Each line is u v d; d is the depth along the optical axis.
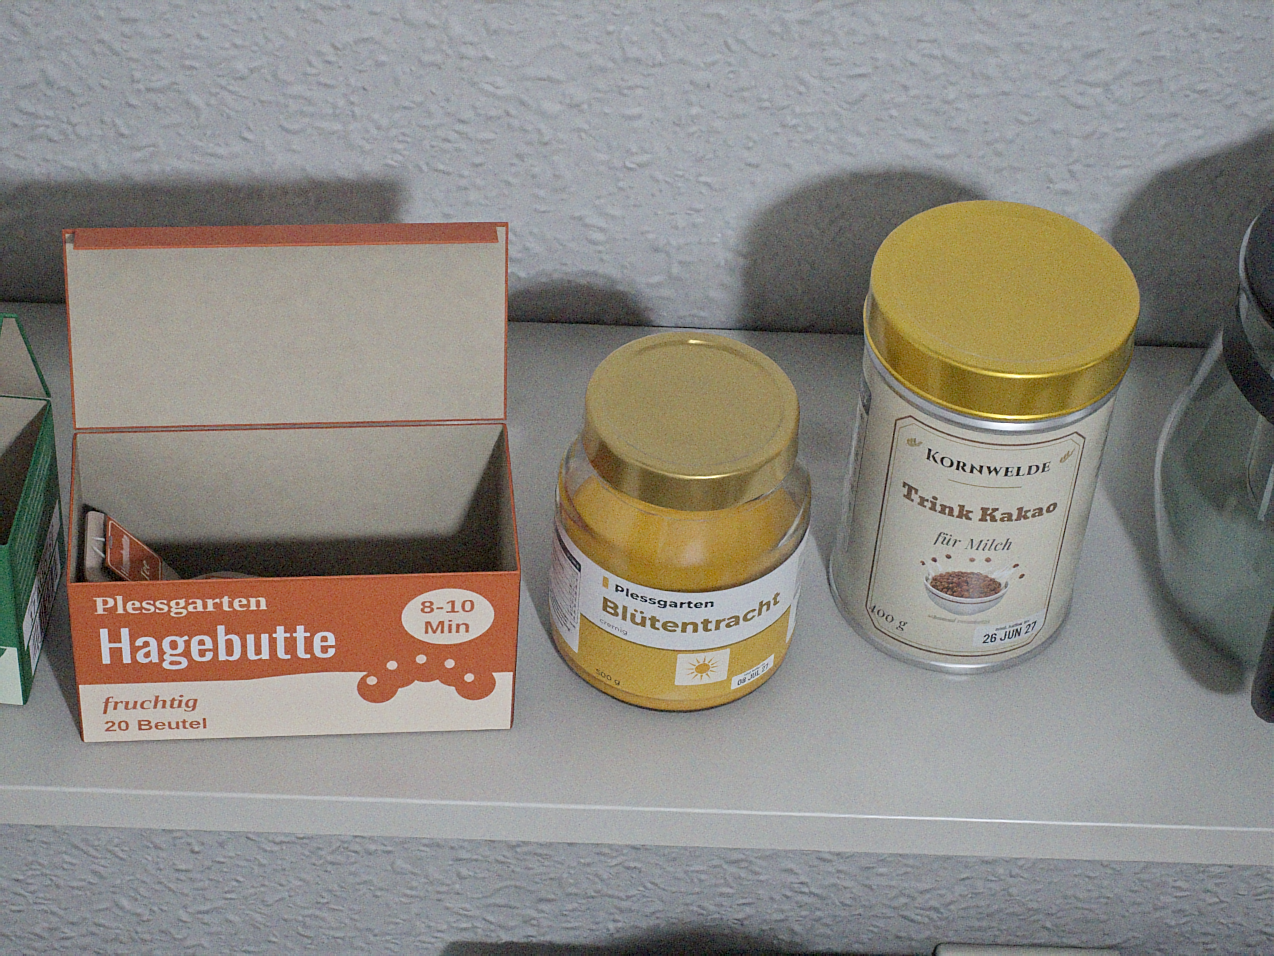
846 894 1.338
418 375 0.957
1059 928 1.354
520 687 0.984
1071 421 0.927
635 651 0.957
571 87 1.041
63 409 1.064
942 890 1.336
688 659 0.956
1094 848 0.964
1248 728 0.987
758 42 1.028
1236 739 0.984
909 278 0.937
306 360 0.952
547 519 1.038
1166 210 1.077
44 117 1.050
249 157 1.062
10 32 1.026
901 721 0.982
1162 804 0.963
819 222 1.081
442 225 0.935
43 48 1.030
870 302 0.937
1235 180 1.068
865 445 0.964
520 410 1.075
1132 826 0.957
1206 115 1.048
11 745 0.957
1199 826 0.958
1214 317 1.111
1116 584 1.030
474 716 0.965
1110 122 1.051
